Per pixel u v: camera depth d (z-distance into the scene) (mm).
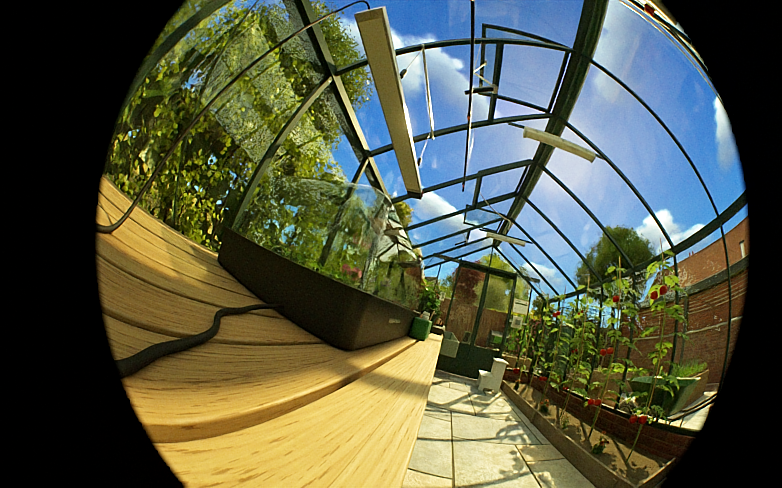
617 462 351
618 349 4497
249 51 624
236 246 283
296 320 229
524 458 868
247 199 510
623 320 4793
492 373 2955
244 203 500
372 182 1504
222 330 95
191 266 153
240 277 262
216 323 88
